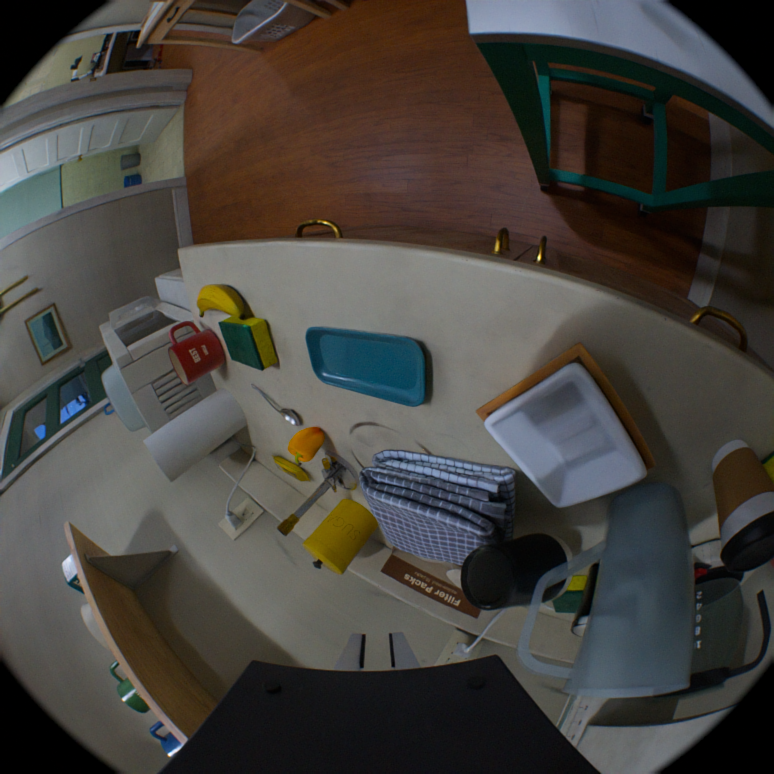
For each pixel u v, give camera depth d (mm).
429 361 257
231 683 273
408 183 948
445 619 411
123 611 257
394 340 254
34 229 650
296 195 1234
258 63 800
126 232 1412
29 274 759
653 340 139
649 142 398
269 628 396
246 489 644
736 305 321
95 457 666
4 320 642
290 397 430
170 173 1712
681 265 549
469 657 357
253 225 1503
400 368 272
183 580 438
